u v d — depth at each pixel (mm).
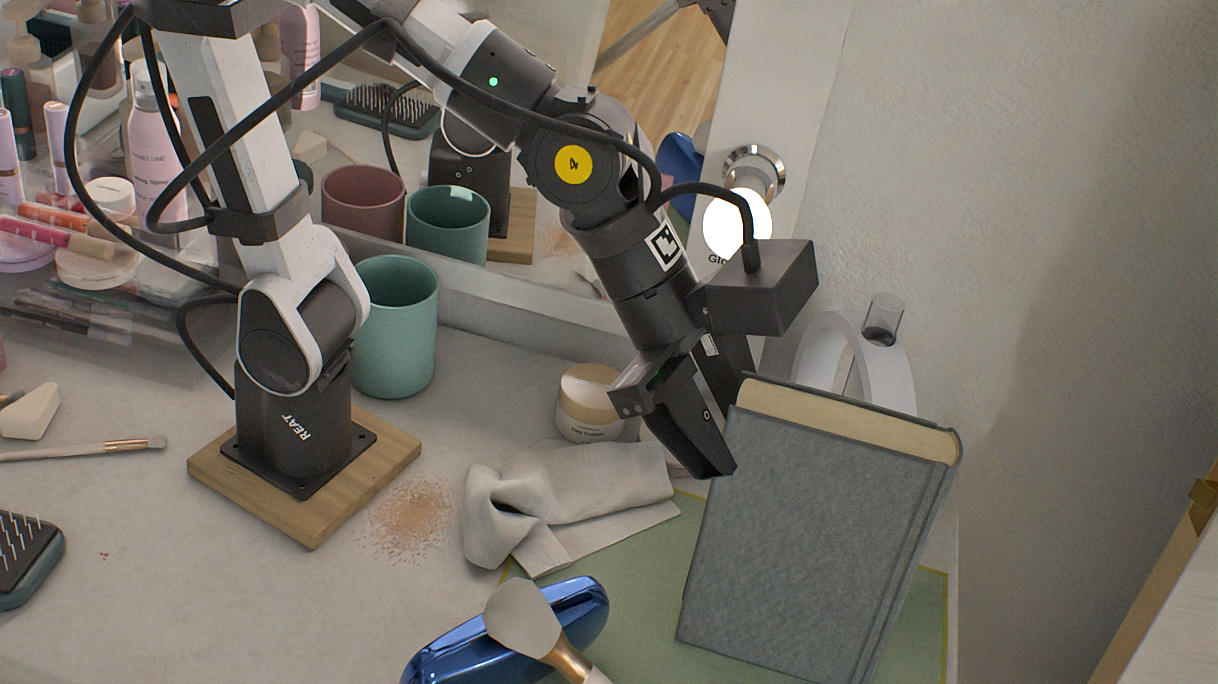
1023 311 975
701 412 741
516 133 708
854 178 952
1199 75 841
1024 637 1162
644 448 1005
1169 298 935
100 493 908
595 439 1016
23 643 794
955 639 907
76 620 814
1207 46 829
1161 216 902
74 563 853
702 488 1000
